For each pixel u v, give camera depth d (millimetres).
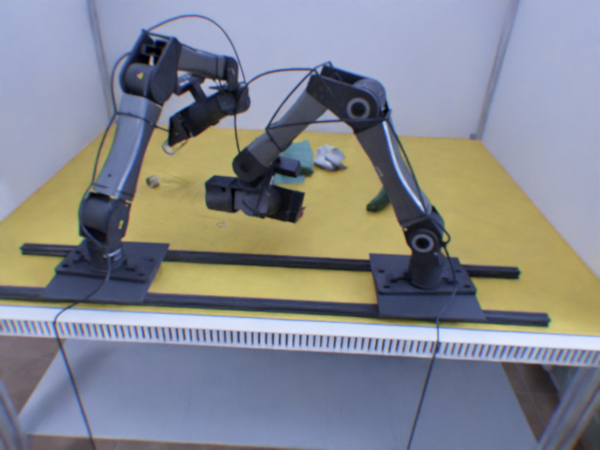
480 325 834
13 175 1129
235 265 966
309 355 1378
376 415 1210
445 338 808
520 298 902
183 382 1282
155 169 1355
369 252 1021
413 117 1623
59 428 1154
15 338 1711
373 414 1212
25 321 828
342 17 1461
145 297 842
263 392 1261
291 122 785
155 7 1469
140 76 835
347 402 1241
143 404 1218
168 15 1480
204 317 835
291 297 884
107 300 825
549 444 1033
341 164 1363
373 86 735
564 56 1137
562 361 823
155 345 1395
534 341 808
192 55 923
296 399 1245
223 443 1135
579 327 838
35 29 1193
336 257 1001
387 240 1065
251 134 1623
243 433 1155
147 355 1361
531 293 916
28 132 1182
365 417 1204
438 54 1508
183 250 972
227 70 1042
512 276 949
